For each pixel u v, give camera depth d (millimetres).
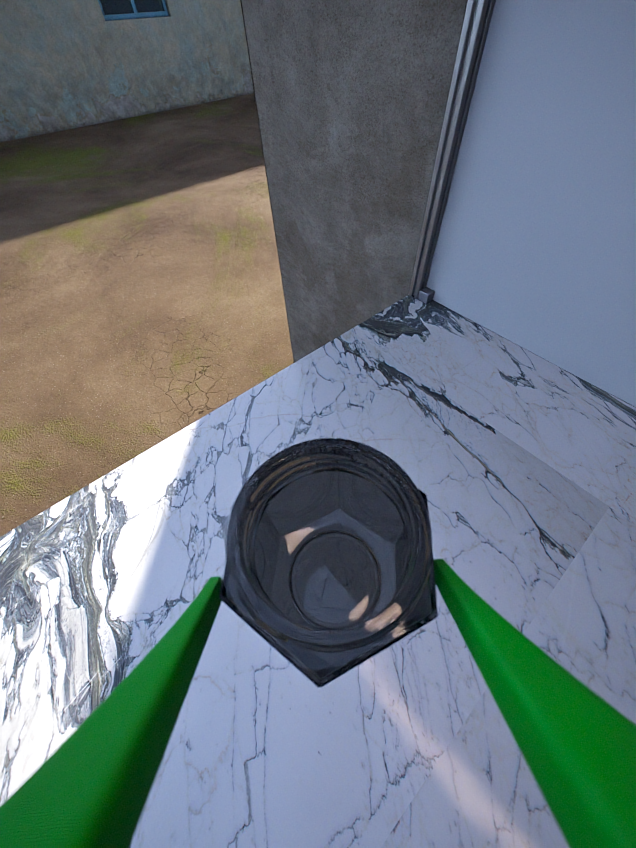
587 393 657
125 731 59
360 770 352
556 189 544
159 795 344
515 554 479
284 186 1094
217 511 525
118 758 55
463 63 528
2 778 354
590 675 396
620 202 496
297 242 1210
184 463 579
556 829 326
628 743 52
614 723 55
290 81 856
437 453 581
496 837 324
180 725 376
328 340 1437
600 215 520
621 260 531
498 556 477
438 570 103
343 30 694
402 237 868
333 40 720
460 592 91
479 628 78
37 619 441
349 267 1081
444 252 755
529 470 558
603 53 433
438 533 498
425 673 399
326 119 840
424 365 712
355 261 1045
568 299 618
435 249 768
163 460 583
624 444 585
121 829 52
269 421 630
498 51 506
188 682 78
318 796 342
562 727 55
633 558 473
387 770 352
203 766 356
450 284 789
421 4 578
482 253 691
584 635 420
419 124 686
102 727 60
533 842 322
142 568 477
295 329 1608
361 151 817
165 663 73
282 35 802
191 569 474
